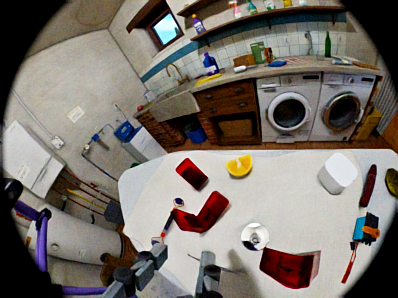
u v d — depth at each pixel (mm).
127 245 1027
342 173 103
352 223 69
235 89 894
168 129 1770
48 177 471
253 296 79
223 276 122
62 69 568
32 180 312
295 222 135
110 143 1373
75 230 555
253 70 743
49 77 449
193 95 1093
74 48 593
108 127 1333
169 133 1848
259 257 125
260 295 76
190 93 1061
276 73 629
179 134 1917
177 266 156
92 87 1022
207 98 1045
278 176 208
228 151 319
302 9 299
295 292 55
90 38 726
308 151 202
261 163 247
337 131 709
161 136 1956
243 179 242
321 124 774
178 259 168
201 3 568
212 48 1072
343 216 87
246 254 137
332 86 481
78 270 364
